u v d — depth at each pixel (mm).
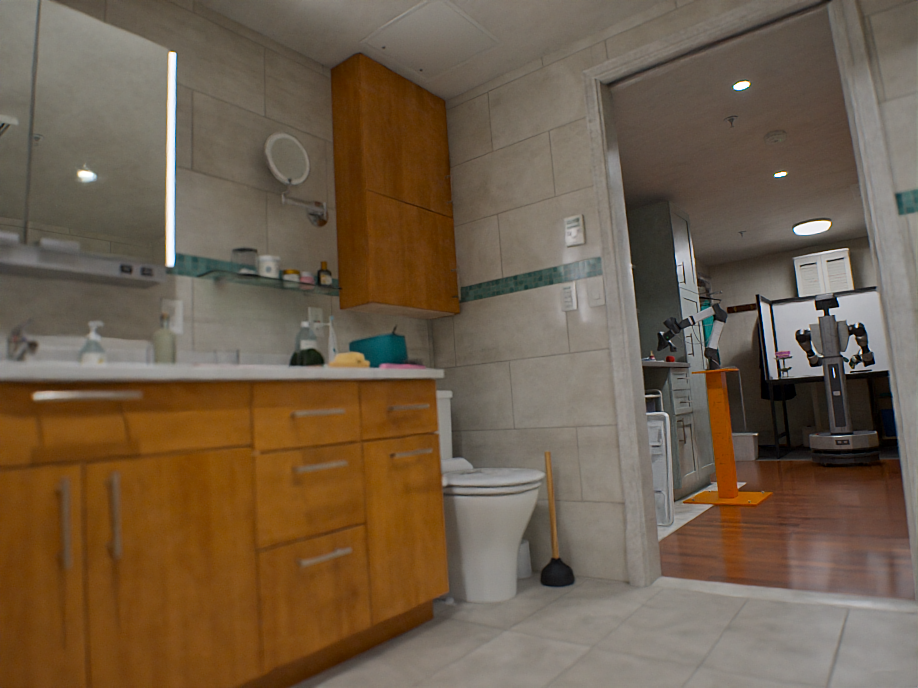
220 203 2091
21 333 1476
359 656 1746
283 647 1473
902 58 1793
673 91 2998
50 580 1096
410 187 2638
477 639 1821
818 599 1900
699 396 4401
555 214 2543
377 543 1768
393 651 1769
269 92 2321
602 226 2391
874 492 3602
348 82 2516
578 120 2496
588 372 2411
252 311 2142
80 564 1141
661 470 3266
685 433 4037
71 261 1557
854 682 1350
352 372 1743
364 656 1744
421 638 1859
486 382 2719
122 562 1204
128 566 1212
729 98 3100
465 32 2410
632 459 2266
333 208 2517
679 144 3660
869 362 5040
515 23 2375
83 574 1142
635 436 2275
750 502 3576
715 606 1939
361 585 1699
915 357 1733
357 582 1689
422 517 1937
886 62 1820
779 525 2985
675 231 4444
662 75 2838
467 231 2832
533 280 2593
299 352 2055
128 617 1197
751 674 1446
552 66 2588
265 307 2188
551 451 2495
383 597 1759
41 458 1113
